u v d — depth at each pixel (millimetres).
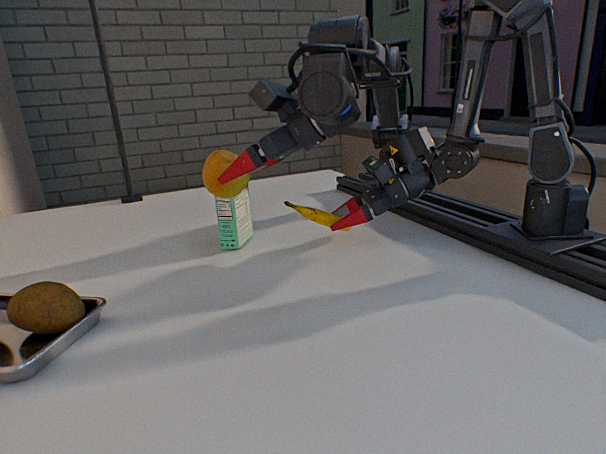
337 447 367
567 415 386
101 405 434
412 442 367
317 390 437
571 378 432
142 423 407
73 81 2169
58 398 448
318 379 453
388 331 533
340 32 510
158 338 548
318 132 555
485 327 529
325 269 722
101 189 2364
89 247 900
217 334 549
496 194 1703
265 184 1390
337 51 489
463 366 460
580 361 457
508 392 418
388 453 358
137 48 2242
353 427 387
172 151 2461
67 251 884
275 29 2496
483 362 464
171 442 383
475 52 656
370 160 800
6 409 437
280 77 2590
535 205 672
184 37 2320
